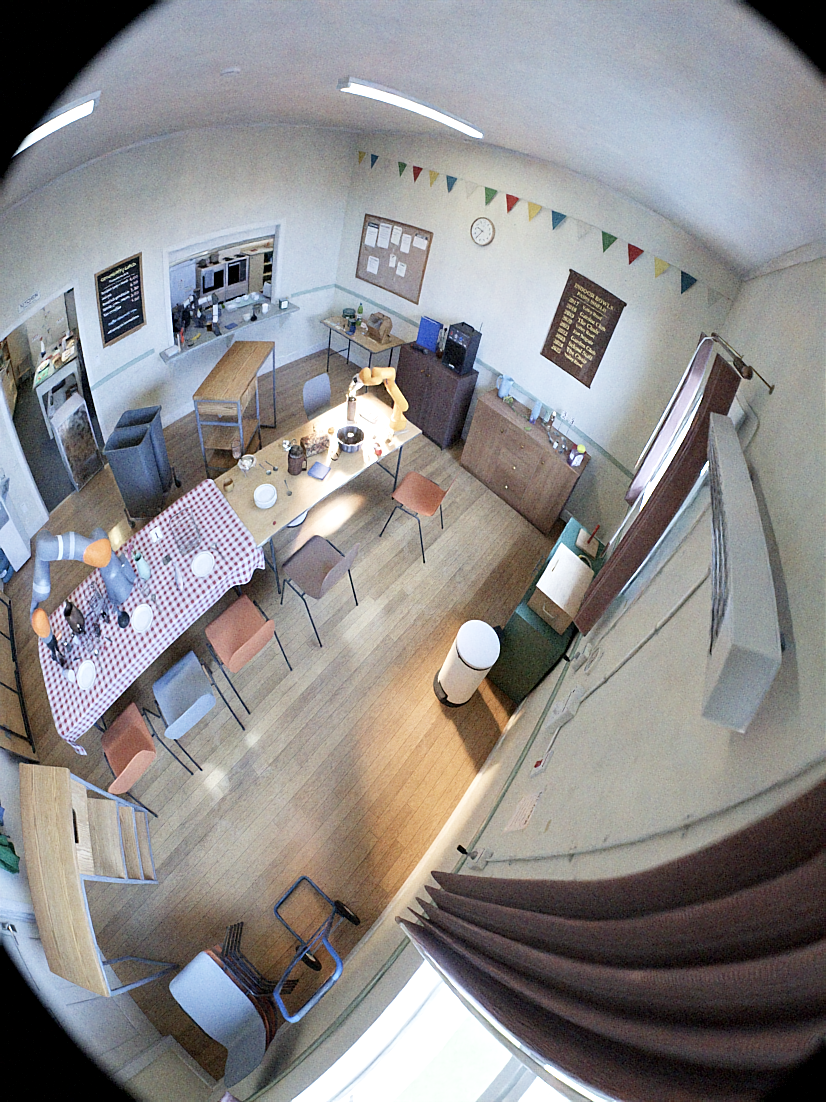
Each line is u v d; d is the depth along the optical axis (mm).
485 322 3710
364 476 3831
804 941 60
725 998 72
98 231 1290
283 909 1559
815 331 510
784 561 470
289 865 1747
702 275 2109
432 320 3901
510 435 3709
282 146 2413
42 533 945
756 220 748
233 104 1095
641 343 2826
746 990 60
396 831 2092
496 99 1102
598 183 2191
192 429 3555
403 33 507
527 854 855
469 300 3673
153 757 1412
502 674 2786
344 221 3935
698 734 510
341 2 273
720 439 719
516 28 388
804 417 525
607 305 2829
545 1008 261
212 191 2170
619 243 2441
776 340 832
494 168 2636
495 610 3328
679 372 2716
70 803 737
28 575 1778
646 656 984
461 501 4010
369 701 2564
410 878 1855
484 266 3352
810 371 524
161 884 1281
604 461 3673
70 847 607
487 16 354
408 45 606
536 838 884
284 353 4648
